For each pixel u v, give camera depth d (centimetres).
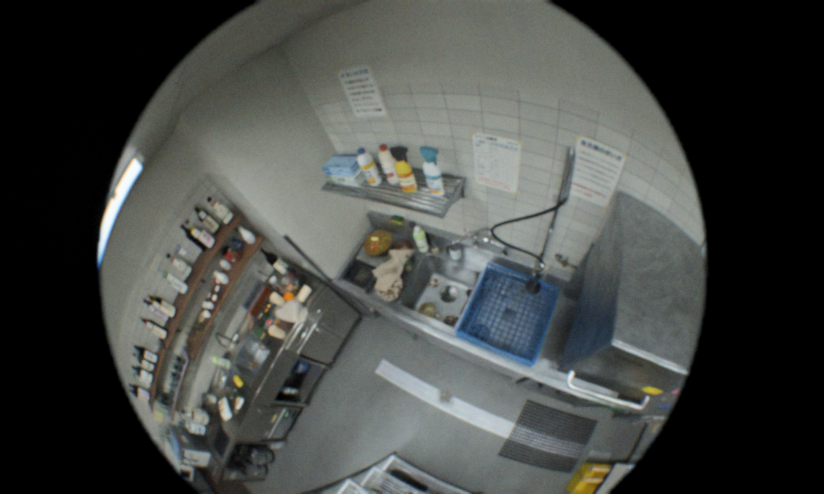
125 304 78.2
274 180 118.4
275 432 185.7
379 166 137.3
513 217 119.7
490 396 187.4
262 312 181.1
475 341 130.4
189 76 20.1
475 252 158.0
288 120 108.7
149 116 16.3
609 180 66.0
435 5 42.5
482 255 156.3
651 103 24.9
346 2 37.1
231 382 162.8
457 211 142.0
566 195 61.6
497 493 133.7
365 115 108.6
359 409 210.2
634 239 52.8
